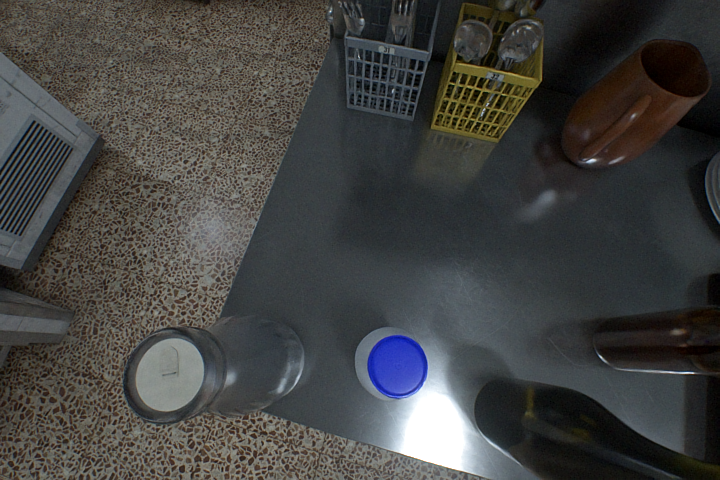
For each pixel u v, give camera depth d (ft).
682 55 1.302
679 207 1.655
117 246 4.429
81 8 5.780
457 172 1.679
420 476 3.700
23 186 3.798
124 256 4.389
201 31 5.645
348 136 1.727
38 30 5.603
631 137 1.370
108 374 3.933
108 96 5.183
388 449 1.291
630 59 1.270
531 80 1.324
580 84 1.805
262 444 3.758
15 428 3.707
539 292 1.500
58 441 3.686
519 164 1.704
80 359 3.973
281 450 3.745
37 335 3.679
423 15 1.561
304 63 5.472
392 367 0.872
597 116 1.417
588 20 1.485
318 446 3.769
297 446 3.762
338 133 1.731
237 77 5.350
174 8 5.808
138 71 5.349
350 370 1.378
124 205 4.614
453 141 1.735
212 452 3.715
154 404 0.623
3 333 3.283
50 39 5.540
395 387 0.857
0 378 3.868
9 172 3.607
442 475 3.708
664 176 1.710
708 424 1.340
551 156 1.725
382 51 1.384
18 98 3.500
